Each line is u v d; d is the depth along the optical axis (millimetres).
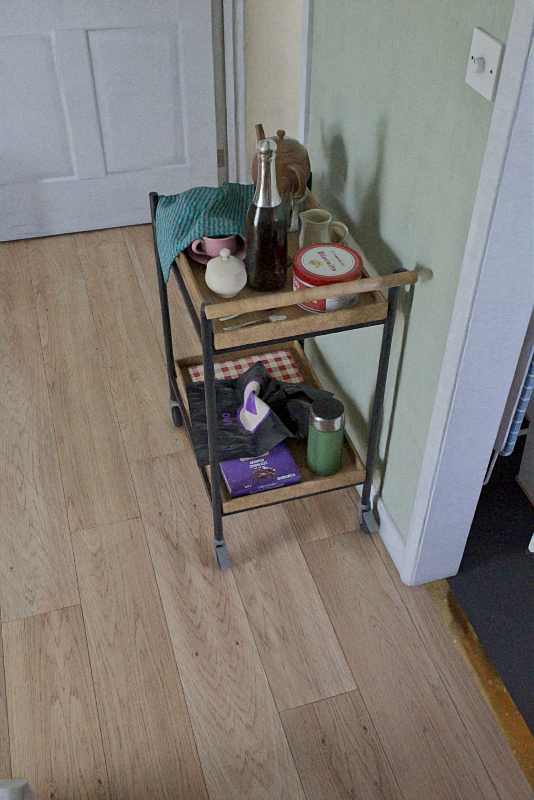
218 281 1656
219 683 1815
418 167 1527
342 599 1981
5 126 2882
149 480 2263
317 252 1676
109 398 2513
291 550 2089
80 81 2844
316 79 1962
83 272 3029
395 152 1612
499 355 1528
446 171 1425
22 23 2672
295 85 3239
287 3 3017
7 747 1703
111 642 1888
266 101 3247
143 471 2288
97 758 1688
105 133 3001
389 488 2032
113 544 2097
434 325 1595
